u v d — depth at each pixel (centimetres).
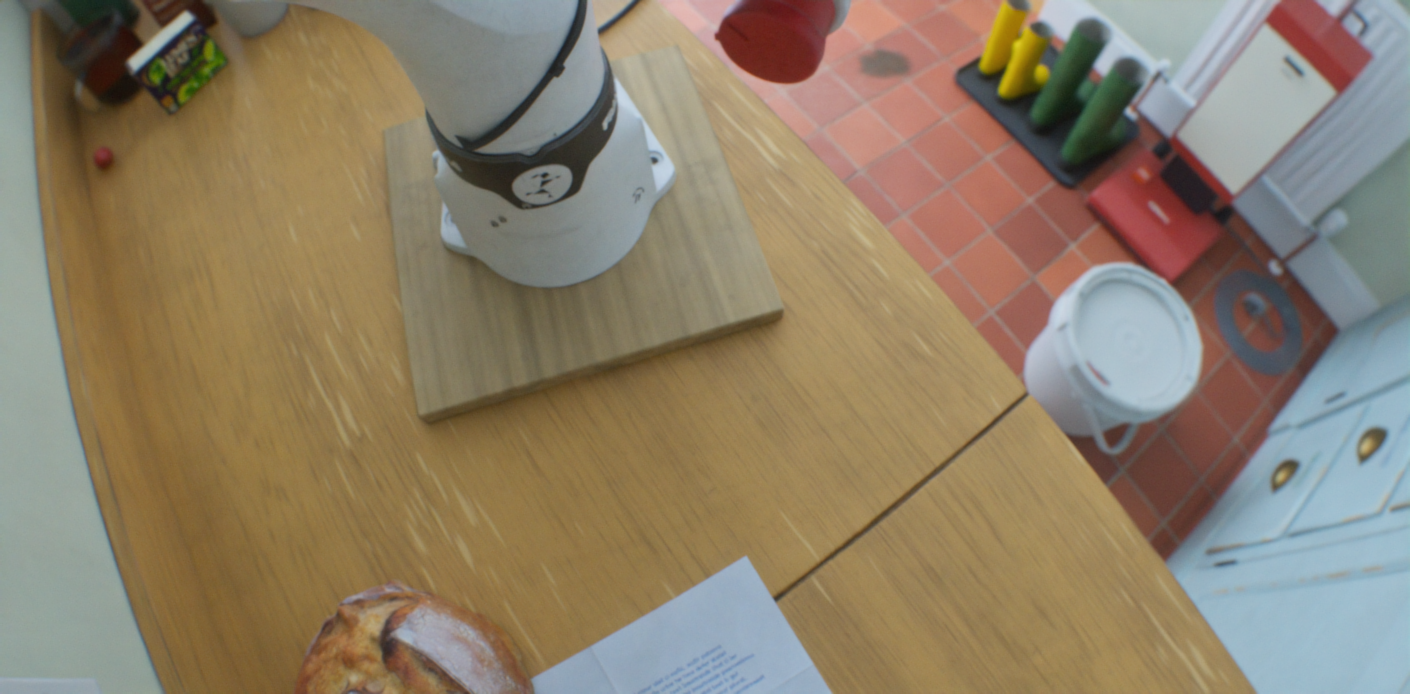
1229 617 93.7
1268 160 120.9
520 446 49.2
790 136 58.0
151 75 57.5
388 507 47.8
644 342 49.8
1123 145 165.5
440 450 49.2
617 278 51.6
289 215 56.9
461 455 49.0
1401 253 122.7
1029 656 43.0
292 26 65.9
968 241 158.2
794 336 51.6
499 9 29.9
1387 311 129.7
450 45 30.2
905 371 50.4
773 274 53.4
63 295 47.1
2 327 39.2
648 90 57.9
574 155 40.8
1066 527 46.0
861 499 47.3
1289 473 111.1
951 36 181.6
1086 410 122.9
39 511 34.7
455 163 40.6
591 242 49.0
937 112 171.7
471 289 51.7
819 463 48.3
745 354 51.2
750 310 50.5
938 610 44.5
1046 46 152.0
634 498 47.7
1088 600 44.1
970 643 43.6
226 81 63.6
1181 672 41.8
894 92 174.1
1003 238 158.3
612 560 46.3
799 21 21.6
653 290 51.2
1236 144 126.2
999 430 48.7
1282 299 150.9
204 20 65.8
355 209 56.8
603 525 47.1
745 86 60.1
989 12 185.4
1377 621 61.3
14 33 57.4
